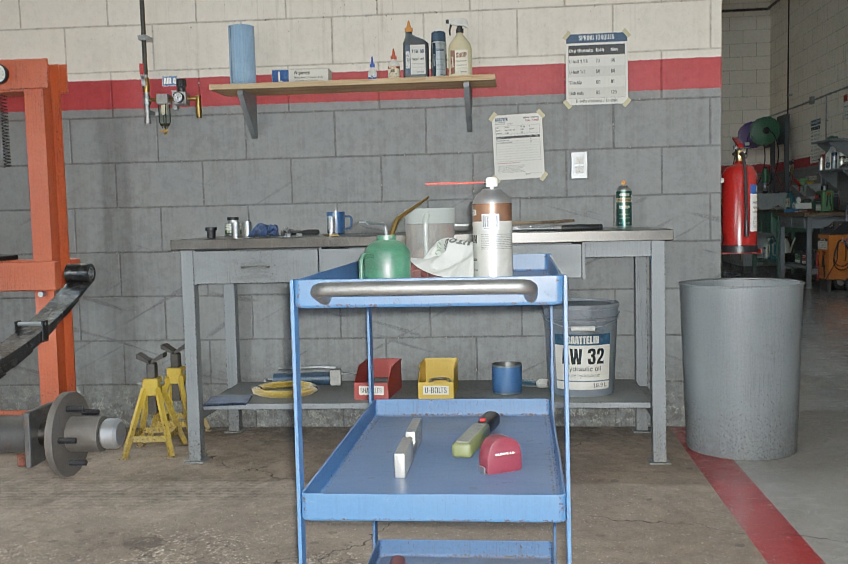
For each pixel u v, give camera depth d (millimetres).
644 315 4035
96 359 4387
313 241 3597
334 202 4225
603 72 4069
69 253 4362
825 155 12009
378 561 2242
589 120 4091
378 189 4202
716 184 4059
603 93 4075
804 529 2813
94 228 4342
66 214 4047
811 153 12662
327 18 4168
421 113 4159
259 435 4177
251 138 4240
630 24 4045
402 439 1827
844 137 11383
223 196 4272
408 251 1591
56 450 1840
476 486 1659
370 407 2185
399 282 1388
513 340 4193
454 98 4140
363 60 4166
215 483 3441
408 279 1463
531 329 4181
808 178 12620
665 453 3561
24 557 2739
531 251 3544
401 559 2168
